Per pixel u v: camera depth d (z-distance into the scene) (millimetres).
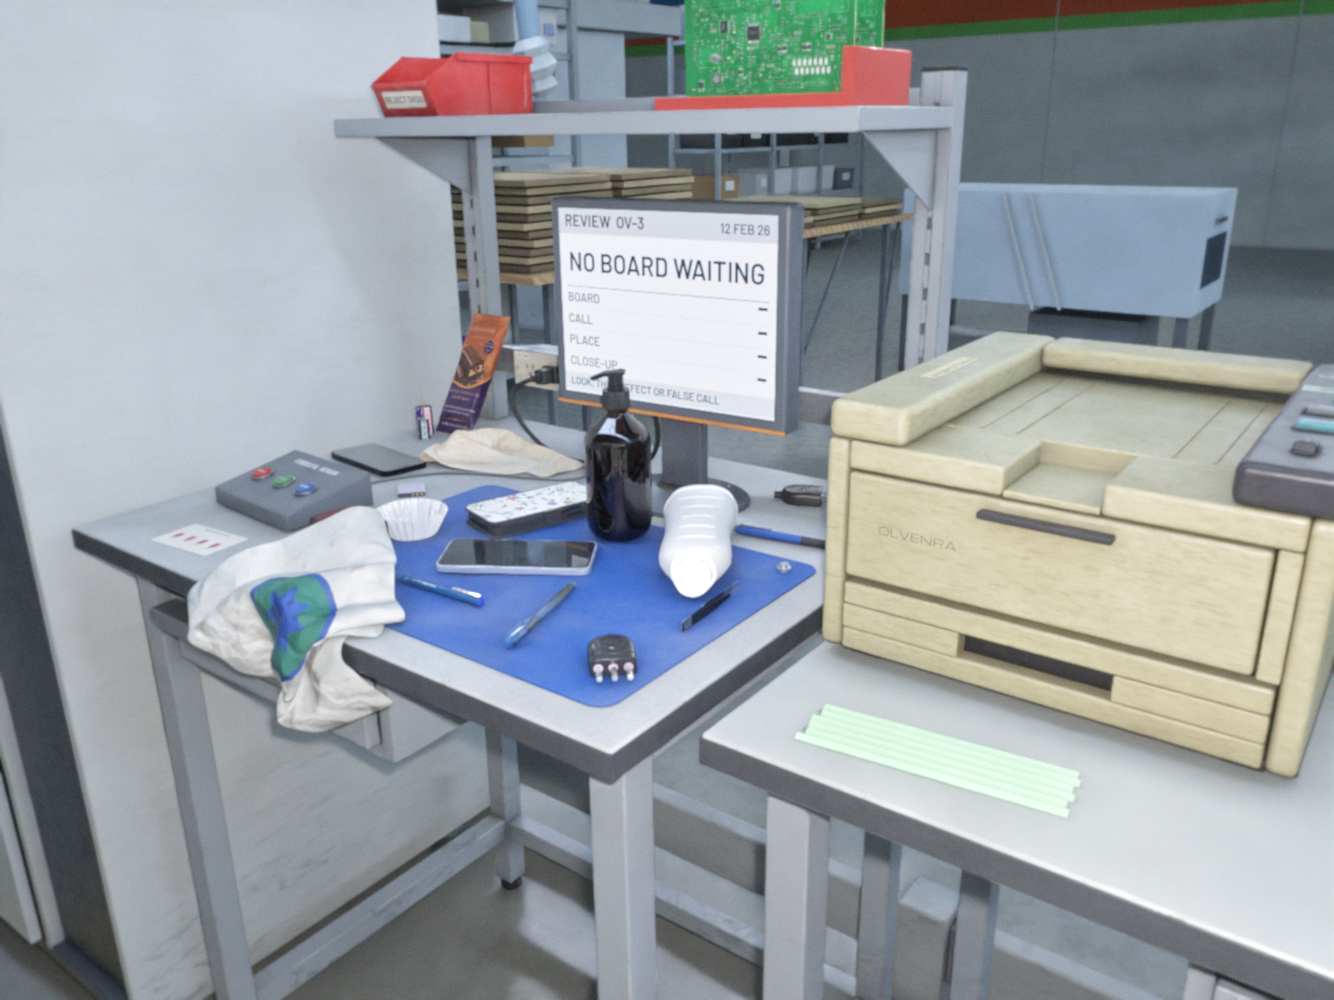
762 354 1196
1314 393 871
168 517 1314
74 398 1332
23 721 1578
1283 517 698
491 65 1403
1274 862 677
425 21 1647
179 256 1405
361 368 1672
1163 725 780
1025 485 817
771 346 1187
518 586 1096
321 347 1606
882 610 899
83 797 1513
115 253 1339
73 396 1330
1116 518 770
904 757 790
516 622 1016
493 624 1013
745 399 1225
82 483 1359
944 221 1198
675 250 1222
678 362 1263
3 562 1455
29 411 1292
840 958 1825
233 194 1449
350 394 1664
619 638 945
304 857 1762
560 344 1357
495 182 3441
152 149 1352
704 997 1748
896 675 912
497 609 1044
